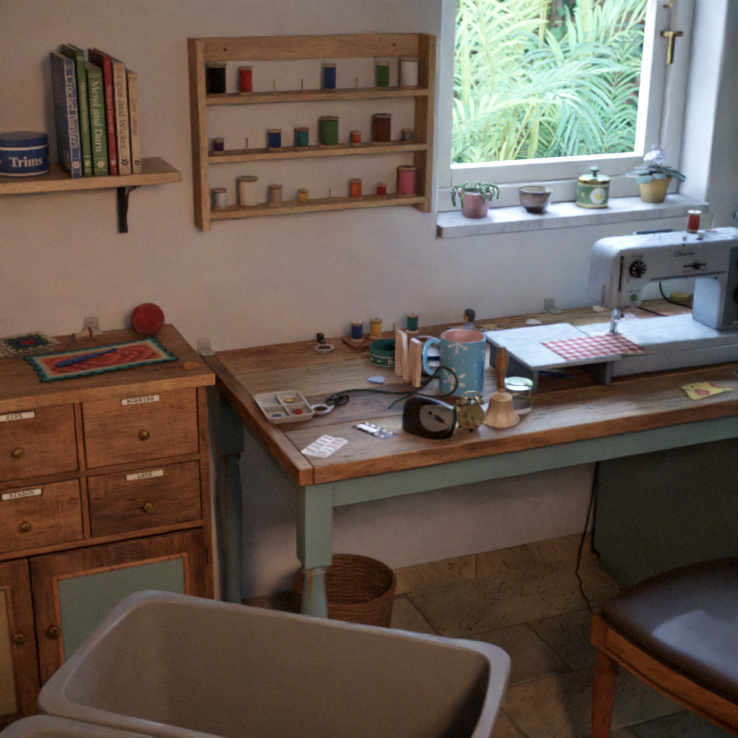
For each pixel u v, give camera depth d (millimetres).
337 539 3182
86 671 1460
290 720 1592
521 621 3177
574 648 3060
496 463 2453
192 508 2574
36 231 2626
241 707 1605
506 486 3340
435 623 3163
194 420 2510
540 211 3132
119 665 1543
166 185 2704
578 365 2758
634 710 2820
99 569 2513
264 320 2901
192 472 2547
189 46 2605
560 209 3180
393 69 2822
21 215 2603
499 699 1383
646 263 2659
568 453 2516
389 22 2782
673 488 3057
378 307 3008
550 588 3337
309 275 2908
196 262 2788
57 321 2708
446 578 3346
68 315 2713
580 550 3462
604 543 3393
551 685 2909
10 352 2556
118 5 2541
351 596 2972
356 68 2787
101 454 2455
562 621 3178
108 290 2730
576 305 3235
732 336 2771
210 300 2832
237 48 2650
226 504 2909
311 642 1545
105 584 2530
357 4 2739
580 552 3462
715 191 3291
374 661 1526
